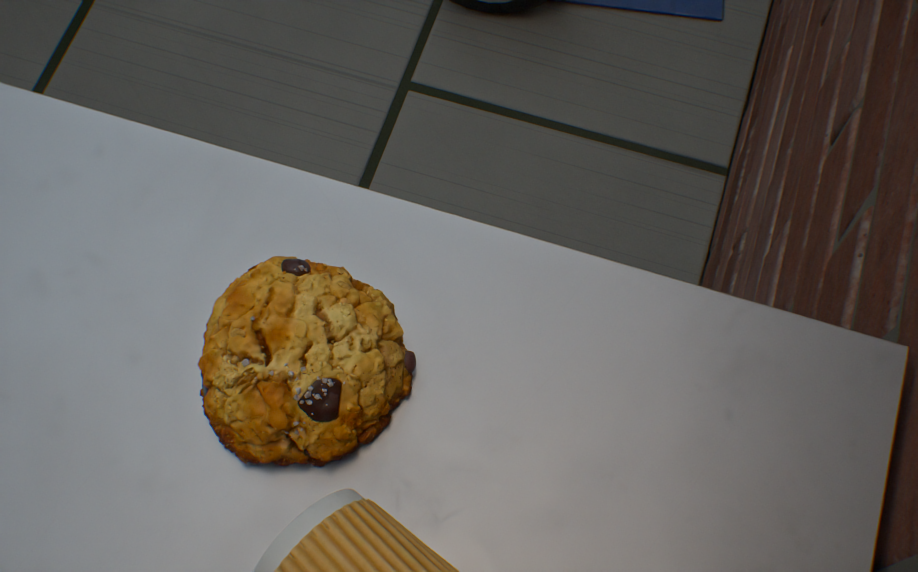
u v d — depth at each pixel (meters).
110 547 0.385
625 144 1.456
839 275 0.584
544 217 1.411
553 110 1.475
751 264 0.951
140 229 0.435
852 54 0.753
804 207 0.767
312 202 0.440
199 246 0.432
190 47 1.520
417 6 1.546
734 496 0.391
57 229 0.436
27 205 0.440
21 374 0.411
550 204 1.419
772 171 1.013
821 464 0.396
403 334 0.400
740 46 1.515
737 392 0.407
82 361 0.413
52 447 0.400
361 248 0.431
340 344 0.385
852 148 0.671
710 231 1.401
